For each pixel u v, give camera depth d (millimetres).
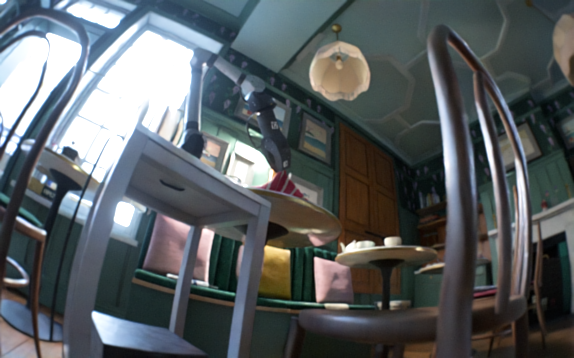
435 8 1634
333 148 2695
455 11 1580
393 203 3052
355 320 219
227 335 914
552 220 1383
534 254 1632
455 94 190
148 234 1208
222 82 2079
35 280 343
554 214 1351
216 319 920
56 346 403
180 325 548
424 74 2371
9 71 863
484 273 1934
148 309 766
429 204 3160
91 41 1483
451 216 170
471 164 169
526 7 1115
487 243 2315
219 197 455
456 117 183
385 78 2550
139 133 336
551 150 1583
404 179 3563
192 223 685
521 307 161
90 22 1334
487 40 1705
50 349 353
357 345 1301
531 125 1884
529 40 1420
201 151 552
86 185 311
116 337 278
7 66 800
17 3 485
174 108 1550
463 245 153
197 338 832
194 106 618
